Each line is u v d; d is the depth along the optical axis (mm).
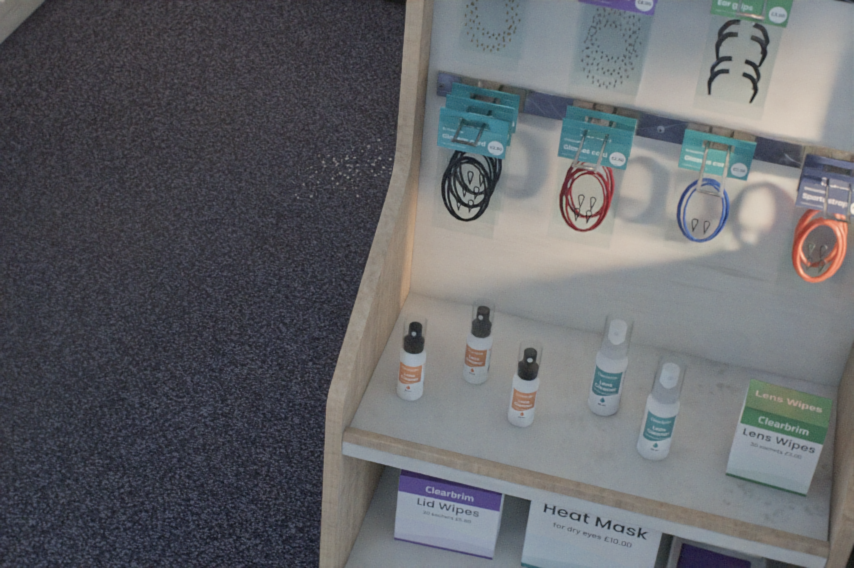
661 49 1496
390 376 1645
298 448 2388
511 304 1737
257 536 2237
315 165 3020
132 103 3151
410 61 1526
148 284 2684
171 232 2810
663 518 1505
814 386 1685
